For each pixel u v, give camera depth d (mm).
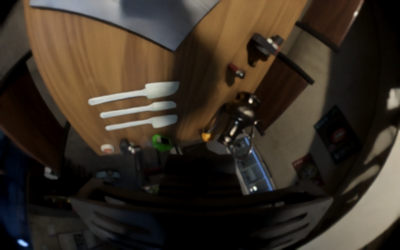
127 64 225
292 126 1435
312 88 1070
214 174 71
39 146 152
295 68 343
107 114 301
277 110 469
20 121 80
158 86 301
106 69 209
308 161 1213
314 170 1117
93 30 130
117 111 311
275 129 1721
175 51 245
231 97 464
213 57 292
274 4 179
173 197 54
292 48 1161
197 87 364
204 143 2696
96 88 230
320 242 336
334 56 683
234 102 401
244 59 325
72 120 256
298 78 345
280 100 445
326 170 952
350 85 601
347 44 471
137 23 157
